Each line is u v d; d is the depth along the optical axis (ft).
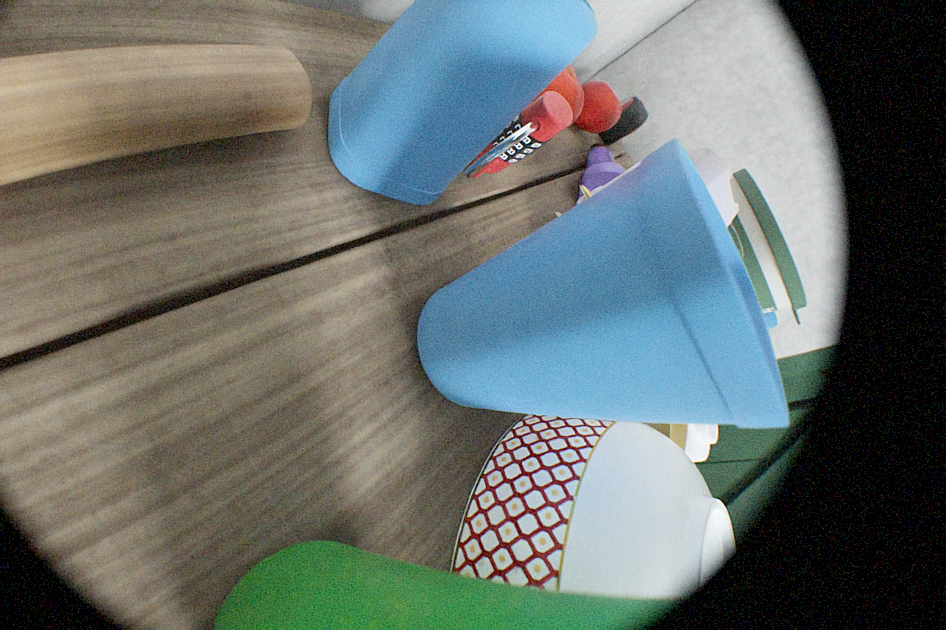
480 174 0.641
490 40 0.302
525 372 0.283
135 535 0.208
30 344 0.219
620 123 1.365
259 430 0.293
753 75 1.248
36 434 0.198
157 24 0.387
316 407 0.330
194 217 0.332
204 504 0.244
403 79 0.362
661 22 1.446
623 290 0.199
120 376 0.248
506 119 0.391
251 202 0.375
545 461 0.363
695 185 0.283
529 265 0.284
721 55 1.323
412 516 0.336
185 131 0.297
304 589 0.170
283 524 0.269
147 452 0.237
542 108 0.493
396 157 0.429
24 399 0.201
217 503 0.250
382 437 0.356
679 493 0.302
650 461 0.332
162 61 0.271
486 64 0.320
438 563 0.328
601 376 0.232
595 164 0.918
